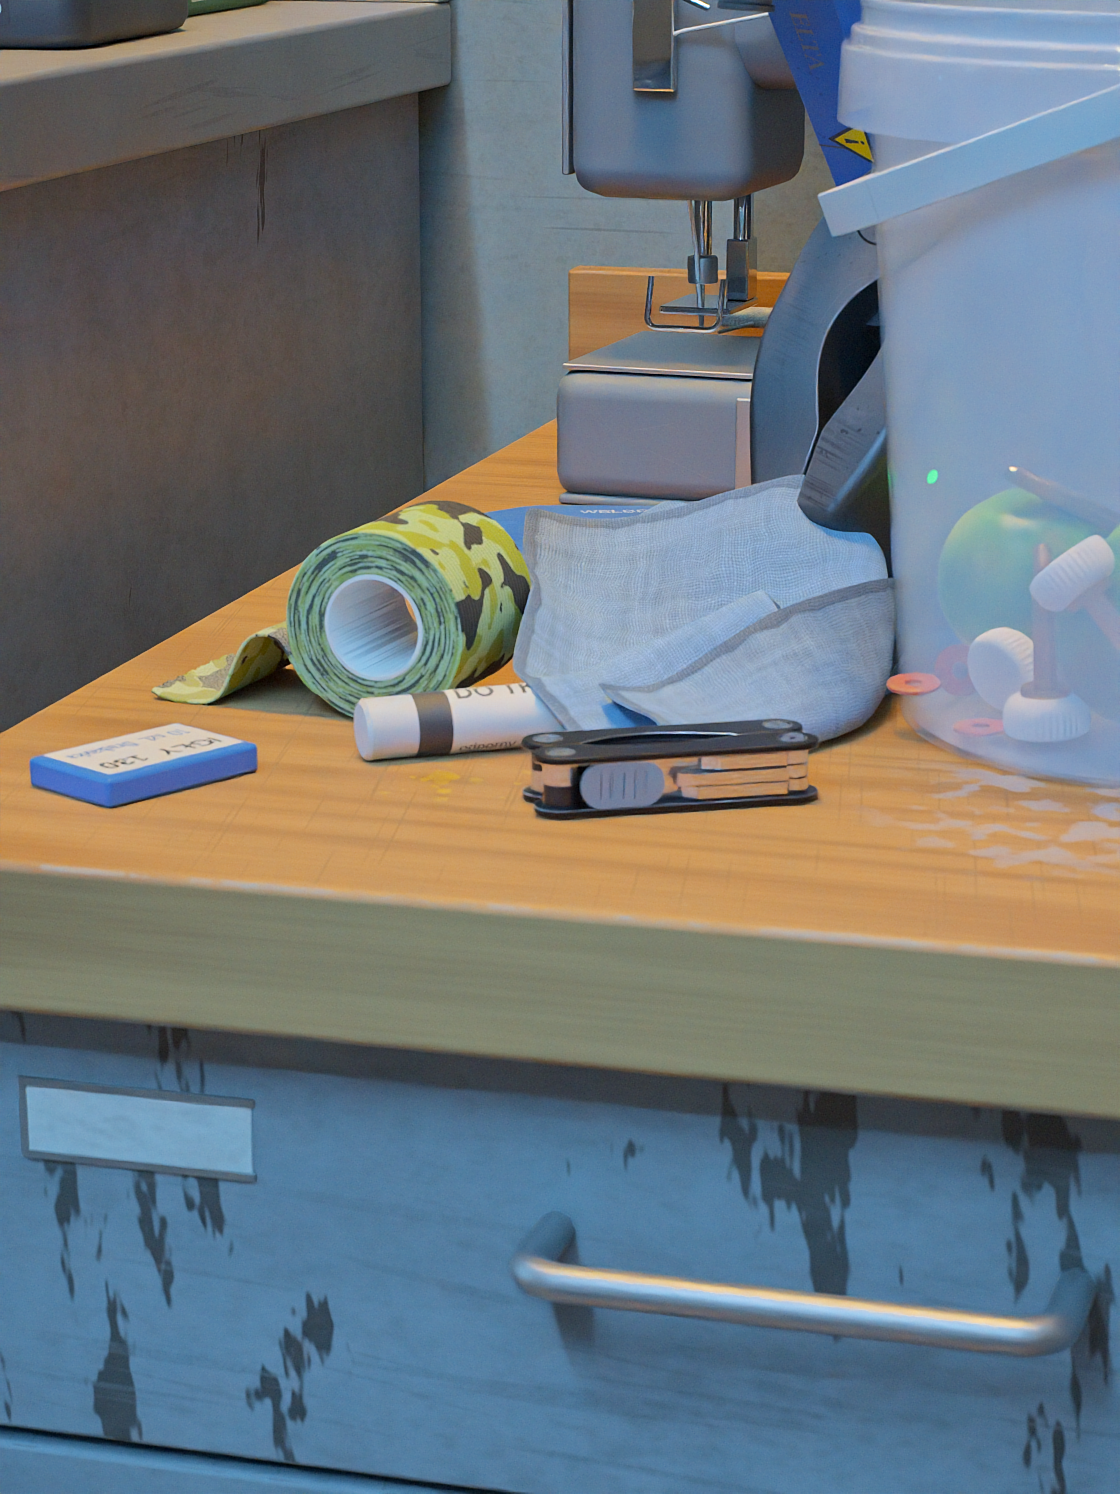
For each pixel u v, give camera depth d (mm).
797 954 823
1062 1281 845
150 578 1270
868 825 905
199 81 1250
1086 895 847
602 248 1525
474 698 969
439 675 995
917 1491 877
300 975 861
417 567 989
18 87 1110
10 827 906
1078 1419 860
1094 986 805
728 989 830
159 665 1075
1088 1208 845
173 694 1034
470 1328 901
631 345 1353
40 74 1127
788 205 1497
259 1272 914
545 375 1547
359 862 875
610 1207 881
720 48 1263
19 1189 929
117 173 1217
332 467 1445
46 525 1182
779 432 1065
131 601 1255
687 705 971
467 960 848
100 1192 922
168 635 1290
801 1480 885
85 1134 918
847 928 823
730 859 877
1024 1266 854
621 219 1520
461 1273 898
